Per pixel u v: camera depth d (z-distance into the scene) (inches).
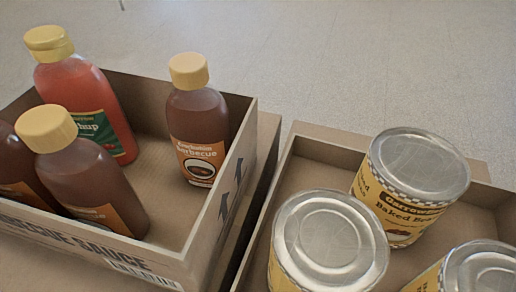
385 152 12.69
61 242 12.73
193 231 9.86
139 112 18.27
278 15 67.09
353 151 16.52
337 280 9.20
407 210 11.82
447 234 15.00
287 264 9.53
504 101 46.58
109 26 63.60
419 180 11.70
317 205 10.99
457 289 8.96
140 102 17.52
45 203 13.61
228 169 12.23
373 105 45.98
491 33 61.33
